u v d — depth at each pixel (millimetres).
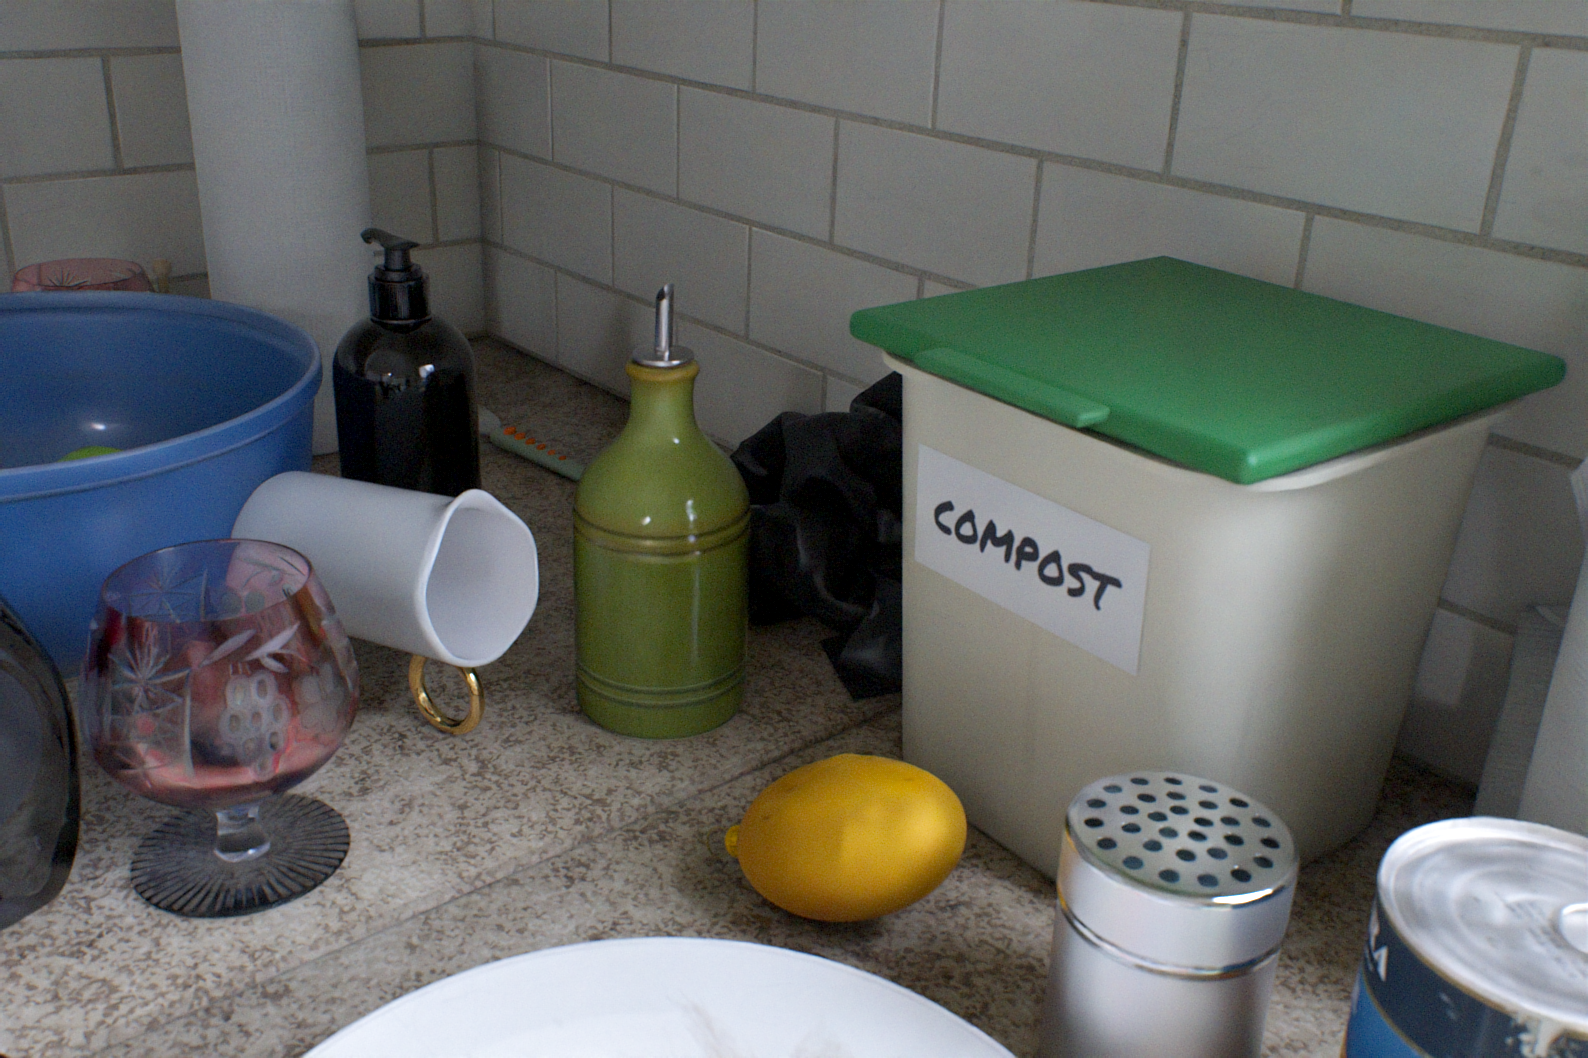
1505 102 584
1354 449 487
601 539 643
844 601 748
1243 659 510
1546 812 491
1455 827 438
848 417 799
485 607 670
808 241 911
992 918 569
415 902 566
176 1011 510
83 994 514
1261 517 485
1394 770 675
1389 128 621
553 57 1075
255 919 553
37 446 833
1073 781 561
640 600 646
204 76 889
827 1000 492
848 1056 472
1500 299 602
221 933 545
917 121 819
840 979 500
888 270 862
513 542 659
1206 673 510
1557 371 555
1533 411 602
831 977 501
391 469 731
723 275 979
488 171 1176
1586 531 493
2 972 522
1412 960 390
